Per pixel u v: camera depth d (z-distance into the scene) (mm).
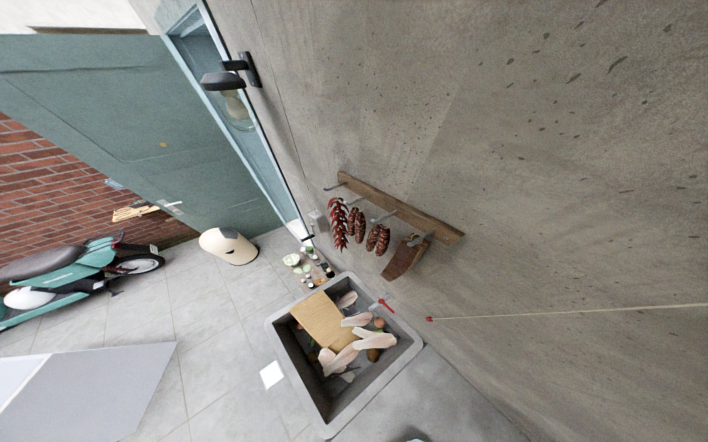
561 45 116
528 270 231
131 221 1752
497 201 206
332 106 313
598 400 279
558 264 199
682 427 209
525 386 417
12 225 1328
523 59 131
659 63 98
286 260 1476
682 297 145
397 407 676
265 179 1769
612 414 275
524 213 193
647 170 121
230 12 365
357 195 447
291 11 254
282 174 878
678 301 148
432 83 182
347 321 1023
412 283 533
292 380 741
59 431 834
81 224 1552
